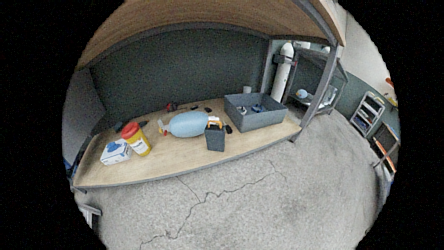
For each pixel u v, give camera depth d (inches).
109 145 10.30
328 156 24.55
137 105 22.99
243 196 17.32
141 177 11.37
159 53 16.83
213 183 19.11
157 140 17.86
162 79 22.52
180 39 16.74
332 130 37.55
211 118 18.79
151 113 25.89
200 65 24.90
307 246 6.88
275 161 23.85
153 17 5.72
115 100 16.87
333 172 19.57
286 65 28.87
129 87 17.91
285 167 22.44
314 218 11.47
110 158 10.12
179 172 14.28
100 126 16.50
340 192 14.04
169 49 17.46
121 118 21.62
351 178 16.00
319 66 37.68
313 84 52.74
